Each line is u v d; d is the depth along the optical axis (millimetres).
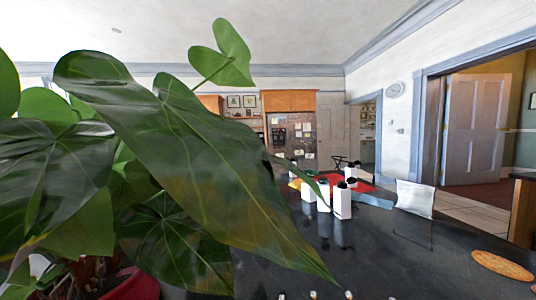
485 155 1956
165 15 1678
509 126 2121
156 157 51
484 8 1316
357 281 282
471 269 298
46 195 83
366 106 4406
